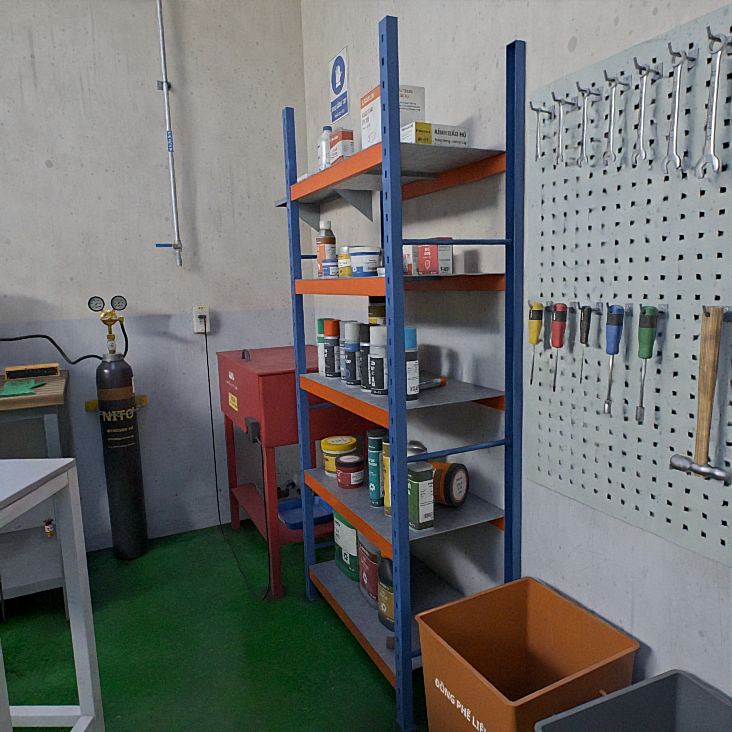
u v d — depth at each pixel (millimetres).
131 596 2295
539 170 1430
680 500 1161
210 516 2927
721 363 1059
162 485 2806
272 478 2195
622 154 1209
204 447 2873
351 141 2225
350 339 1790
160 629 2068
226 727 1602
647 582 1290
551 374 1457
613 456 1303
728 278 1033
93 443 2650
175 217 2636
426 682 1411
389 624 1782
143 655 1926
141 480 2616
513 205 1565
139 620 2128
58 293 2517
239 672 1827
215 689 1753
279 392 2154
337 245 2688
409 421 2216
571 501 1479
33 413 2004
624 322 1243
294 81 2852
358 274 1696
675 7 1110
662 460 1190
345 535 2093
